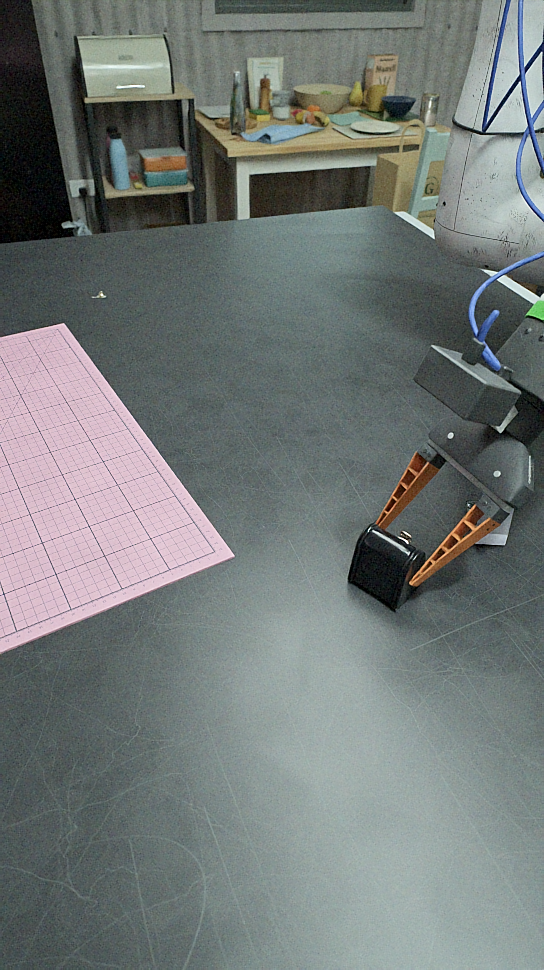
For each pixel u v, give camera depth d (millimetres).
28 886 417
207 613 589
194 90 2859
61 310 1074
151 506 697
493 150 771
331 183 3312
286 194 3276
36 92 2152
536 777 475
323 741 495
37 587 608
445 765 482
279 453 777
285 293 1137
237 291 1141
